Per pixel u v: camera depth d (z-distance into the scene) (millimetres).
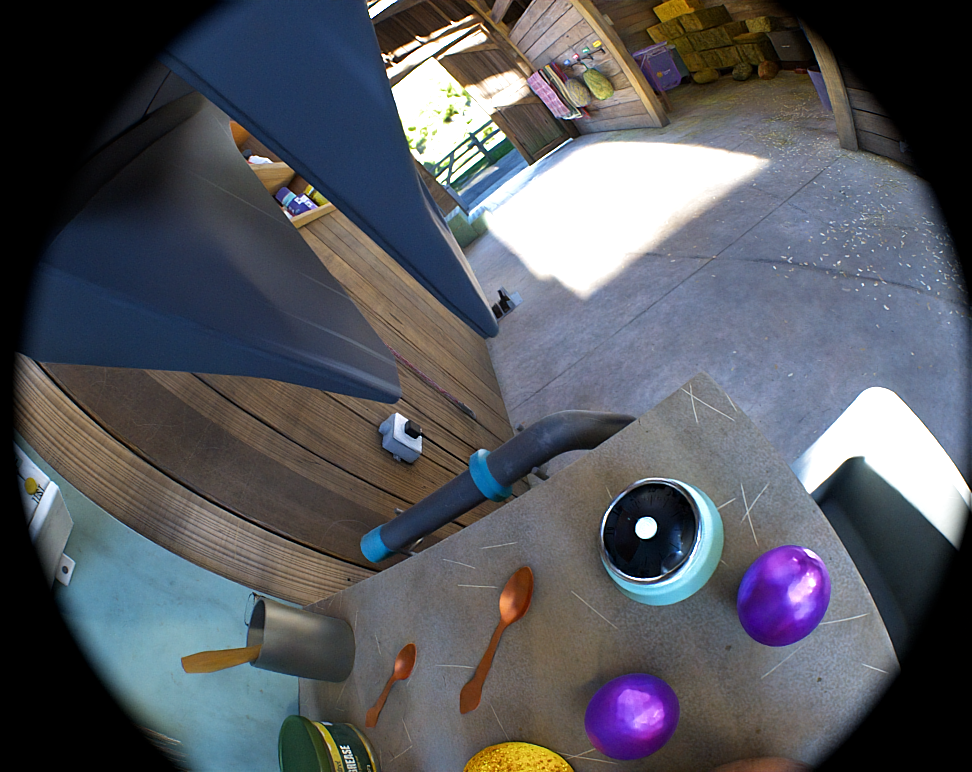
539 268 2375
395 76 3302
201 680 164
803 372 784
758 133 1480
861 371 613
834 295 768
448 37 2979
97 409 210
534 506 219
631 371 1316
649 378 1236
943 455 64
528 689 142
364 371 58
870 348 602
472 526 245
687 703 91
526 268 2520
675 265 1451
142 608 157
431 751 140
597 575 163
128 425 253
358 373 56
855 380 623
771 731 55
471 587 212
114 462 214
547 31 2353
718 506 140
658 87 2372
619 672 122
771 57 1632
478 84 3755
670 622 123
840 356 691
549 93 3375
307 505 476
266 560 355
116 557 159
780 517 113
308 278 55
